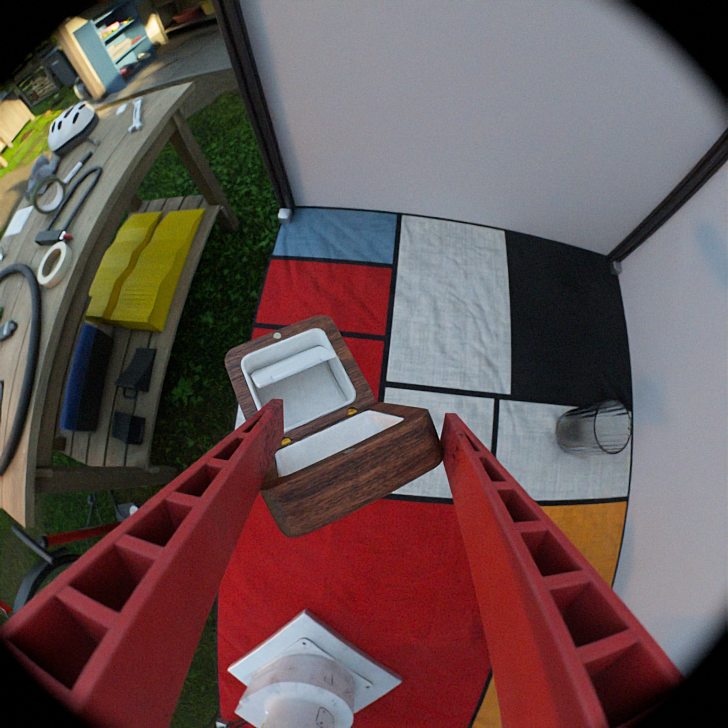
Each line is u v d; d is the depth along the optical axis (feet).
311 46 0.757
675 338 1.059
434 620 1.149
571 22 0.465
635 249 1.342
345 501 0.304
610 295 1.502
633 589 0.959
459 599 1.171
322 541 1.259
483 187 1.345
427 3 0.557
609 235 1.397
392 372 1.429
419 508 1.284
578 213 1.327
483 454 0.274
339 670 0.990
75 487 2.064
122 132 2.214
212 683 3.012
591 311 1.479
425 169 1.308
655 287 1.201
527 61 0.678
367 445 0.314
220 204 4.059
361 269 1.556
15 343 1.669
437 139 1.128
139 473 3.057
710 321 0.830
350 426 0.478
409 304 1.505
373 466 0.314
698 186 0.766
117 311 3.330
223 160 5.121
